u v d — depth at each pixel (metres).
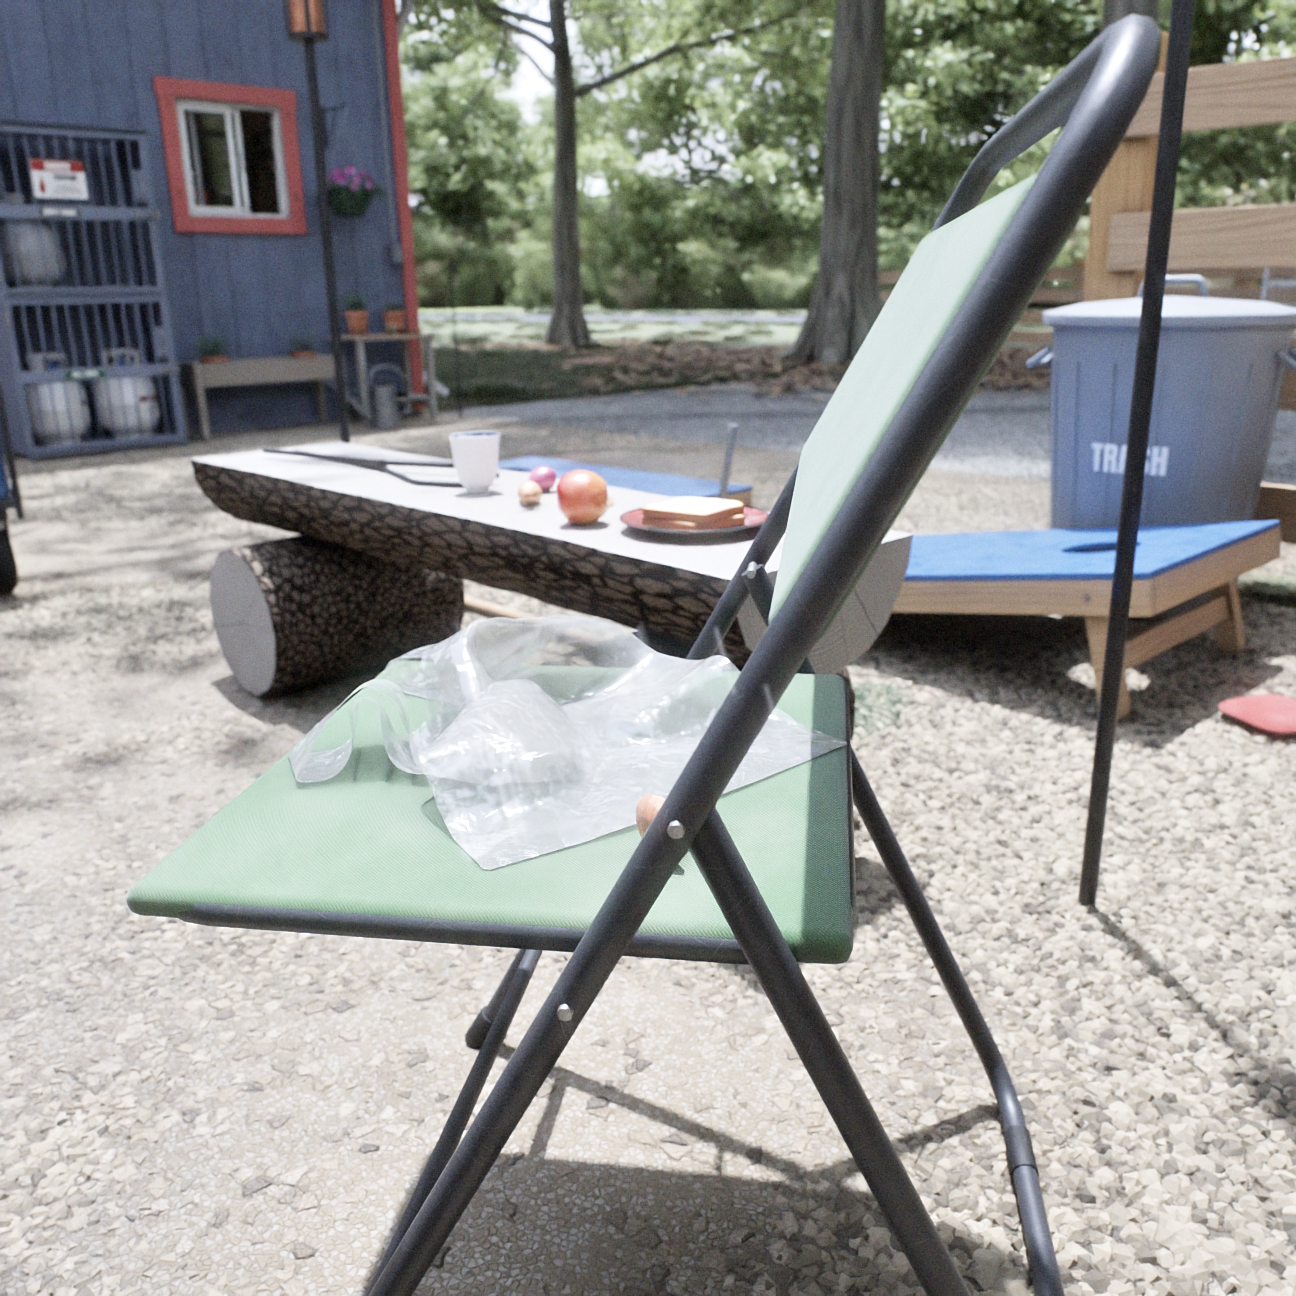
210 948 1.379
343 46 6.724
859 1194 0.987
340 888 0.631
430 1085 1.134
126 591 3.093
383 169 7.060
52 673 2.419
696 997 1.269
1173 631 2.188
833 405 0.855
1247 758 1.884
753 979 1.300
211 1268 0.922
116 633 2.693
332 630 2.170
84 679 2.370
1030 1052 1.169
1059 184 0.409
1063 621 2.656
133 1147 1.058
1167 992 1.261
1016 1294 0.887
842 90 10.680
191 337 6.479
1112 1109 1.087
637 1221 0.960
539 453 5.574
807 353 11.543
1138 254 2.936
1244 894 1.457
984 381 8.636
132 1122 1.091
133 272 6.135
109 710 2.186
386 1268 0.625
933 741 1.982
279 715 2.148
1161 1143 1.040
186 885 0.637
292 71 6.552
